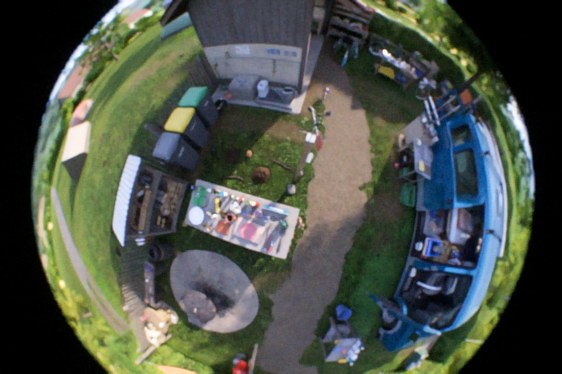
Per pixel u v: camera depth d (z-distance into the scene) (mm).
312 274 2368
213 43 1691
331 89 2942
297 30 1356
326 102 2873
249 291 2314
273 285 2339
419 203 2177
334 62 3138
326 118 2805
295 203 2540
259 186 2597
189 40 3677
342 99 2896
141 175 1496
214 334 2115
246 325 2185
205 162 2671
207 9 872
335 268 2379
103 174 2691
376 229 2473
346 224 2495
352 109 2855
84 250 2190
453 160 1381
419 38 1719
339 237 2462
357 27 2502
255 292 2312
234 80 2506
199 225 1655
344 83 2989
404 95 3023
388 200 2553
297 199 2558
